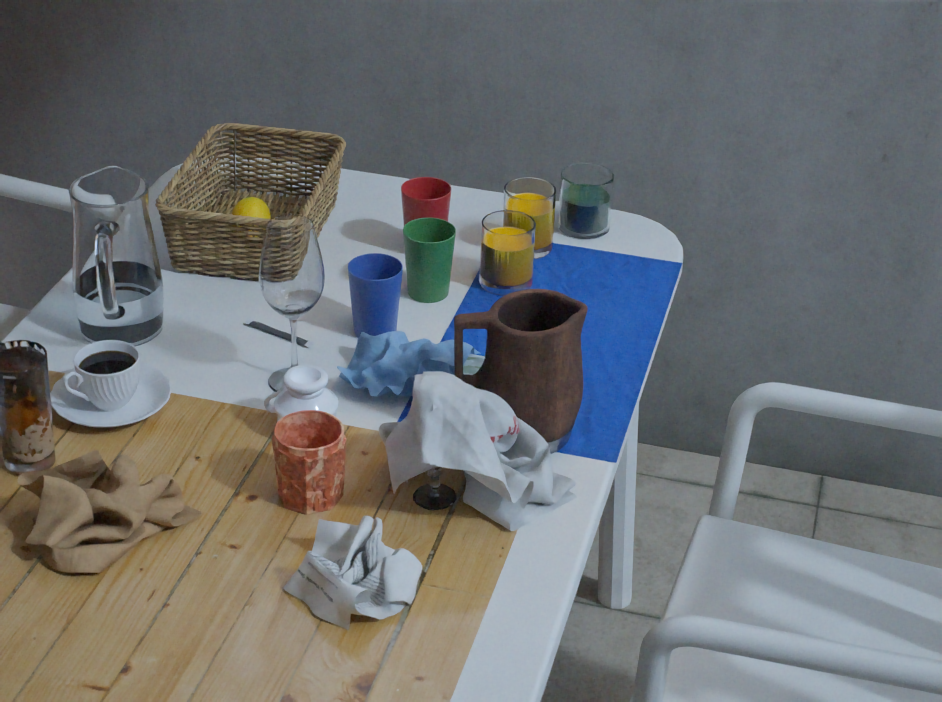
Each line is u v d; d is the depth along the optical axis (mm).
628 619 2868
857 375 3103
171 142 3240
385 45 3014
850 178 2909
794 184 2942
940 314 2995
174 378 2154
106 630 1748
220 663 1712
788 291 3052
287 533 1893
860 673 1843
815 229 2975
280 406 2022
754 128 2908
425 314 2308
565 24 2903
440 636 1756
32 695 1665
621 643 2816
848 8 2758
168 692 1674
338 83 3078
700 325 3137
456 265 2427
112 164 3302
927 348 3037
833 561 2340
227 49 3103
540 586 1830
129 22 3129
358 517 1922
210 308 2304
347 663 1717
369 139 3121
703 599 2263
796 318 3076
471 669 1717
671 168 2989
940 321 3002
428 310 2317
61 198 2725
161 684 1683
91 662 1707
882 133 2852
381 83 3055
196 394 2125
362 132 3117
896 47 2770
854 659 1844
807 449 3214
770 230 2999
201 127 3204
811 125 2878
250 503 1937
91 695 1667
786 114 2880
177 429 2057
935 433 2248
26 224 3434
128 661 1710
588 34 2901
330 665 1714
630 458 2710
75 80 3225
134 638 1739
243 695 1674
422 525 1913
